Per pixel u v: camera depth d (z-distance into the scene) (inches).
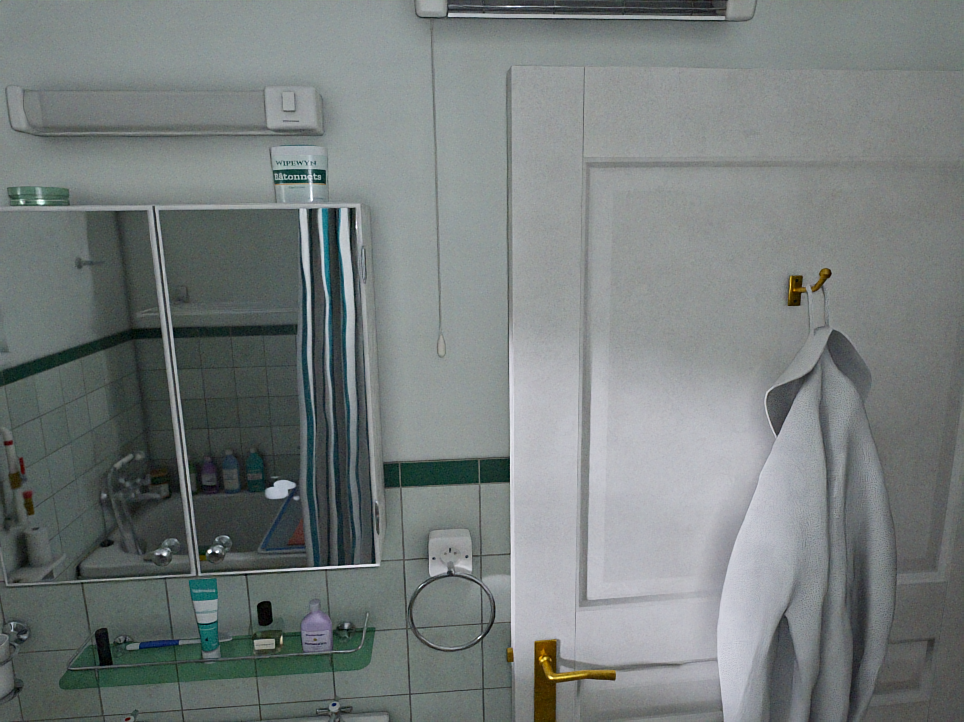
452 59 41.21
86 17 39.03
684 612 44.60
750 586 40.73
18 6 38.62
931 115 39.43
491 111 42.06
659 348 40.59
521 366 39.60
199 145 41.03
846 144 39.17
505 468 46.92
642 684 45.60
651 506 42.79
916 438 44.12
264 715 49.44
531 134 36.86
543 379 39.94
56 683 47.49
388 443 46.12
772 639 38.45
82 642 47.00
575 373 40.10
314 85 40.86
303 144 41.53
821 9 42.44
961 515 45.66
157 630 47.28
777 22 42.38
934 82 39.03
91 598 46.35
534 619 43.31
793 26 42.52
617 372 40.58
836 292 41.23
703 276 39.96
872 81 38.57
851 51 43.15
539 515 41.79
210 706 48.91
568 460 41.24
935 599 46.90
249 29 39.90
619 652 44.65
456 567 46.69
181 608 47.08
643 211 38.69
